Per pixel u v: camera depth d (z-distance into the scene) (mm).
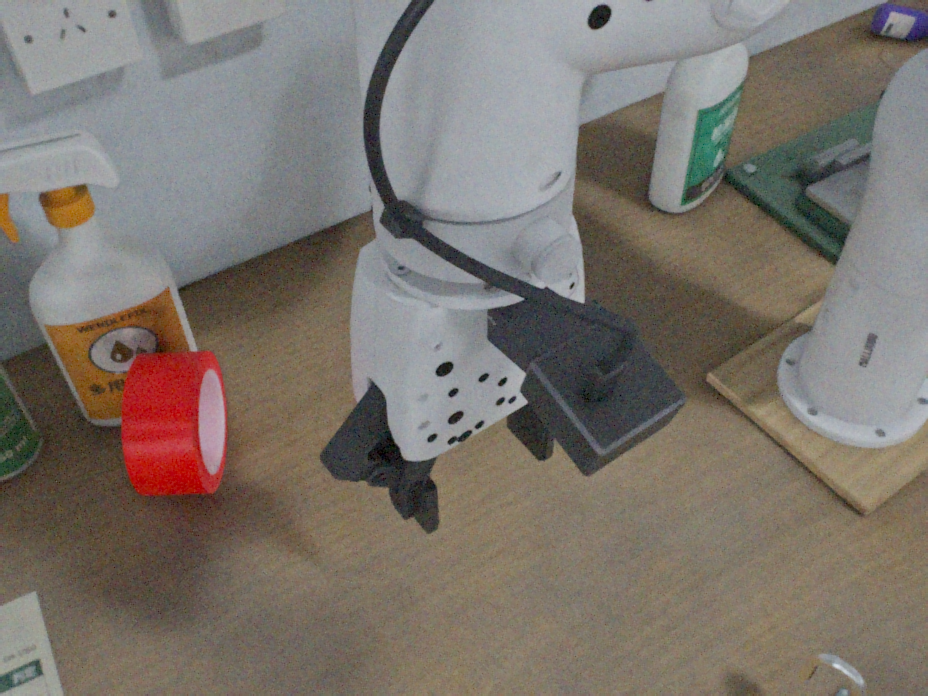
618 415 336
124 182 826
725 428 813
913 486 772
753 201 1005
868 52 1190
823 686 666
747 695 662
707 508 761
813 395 799
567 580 722
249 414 828
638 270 939
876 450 782
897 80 619
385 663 681
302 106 876
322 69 862
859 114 1085
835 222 941
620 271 939
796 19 1195
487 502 767
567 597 712
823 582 718
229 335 889
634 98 1123
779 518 755
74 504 770
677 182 958
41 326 728
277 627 699
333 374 857
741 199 1008
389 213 317
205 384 779
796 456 789
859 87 1140
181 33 735
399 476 444
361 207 997
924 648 683
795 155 1036
